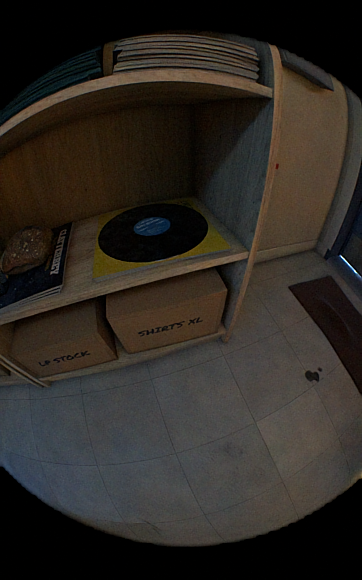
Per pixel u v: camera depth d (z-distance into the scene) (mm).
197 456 490
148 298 524
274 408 591
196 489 395
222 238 462
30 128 174
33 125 166
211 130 409
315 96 401
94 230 529
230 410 604
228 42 89
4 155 280
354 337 741
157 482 414
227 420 579
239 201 420
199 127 459
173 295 530
